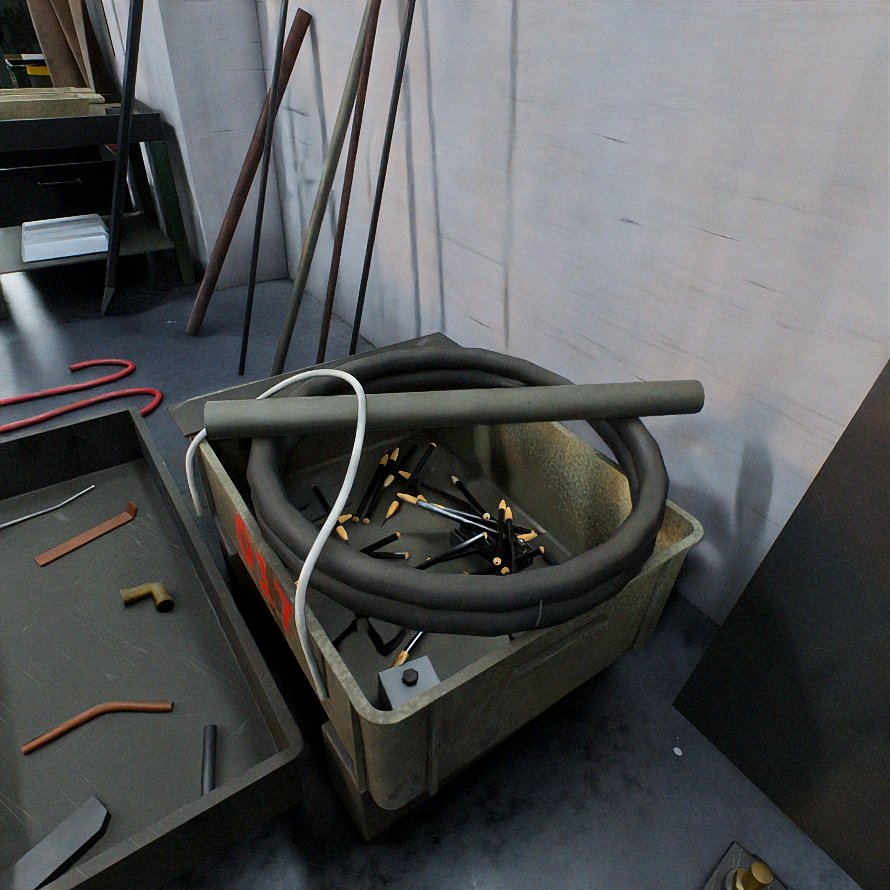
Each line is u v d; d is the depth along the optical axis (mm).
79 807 687
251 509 930
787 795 721
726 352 790
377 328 1617
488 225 1107
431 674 669
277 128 1754
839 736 674
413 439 1103
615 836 699
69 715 790
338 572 536
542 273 1029
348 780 645
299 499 940
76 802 706
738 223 724
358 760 571
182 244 1897
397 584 520
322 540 538
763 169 682
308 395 761
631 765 765
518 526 872
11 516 1081
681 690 822
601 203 882
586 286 956
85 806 688
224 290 1942
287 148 1739
